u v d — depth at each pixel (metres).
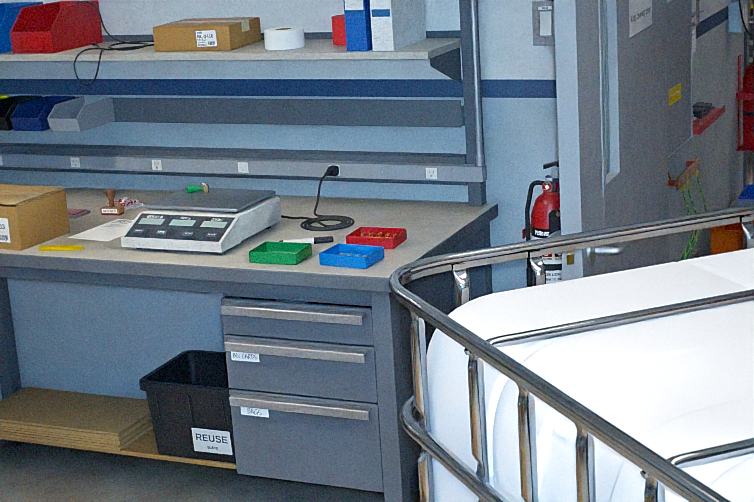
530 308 2.206
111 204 4.135
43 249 3.782
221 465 4.219
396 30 3.724
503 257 2.442
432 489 2.305
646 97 3.459
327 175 4.019
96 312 4.668
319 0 4.049
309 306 3.483
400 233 3.610
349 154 4.071
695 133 4.400
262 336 3.563
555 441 1.920
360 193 4.157
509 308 2.217
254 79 4.201
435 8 3.913
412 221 3.841
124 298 4.606
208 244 3.614
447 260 2.399
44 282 4.724
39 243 3.858
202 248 3.625
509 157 3.939
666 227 2.542
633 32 3.293
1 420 4.526
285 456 3.629
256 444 3.656
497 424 2.041
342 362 3.486
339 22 3.877
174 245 3.657
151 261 3.609
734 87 5.503
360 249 3.522
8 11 4.257
